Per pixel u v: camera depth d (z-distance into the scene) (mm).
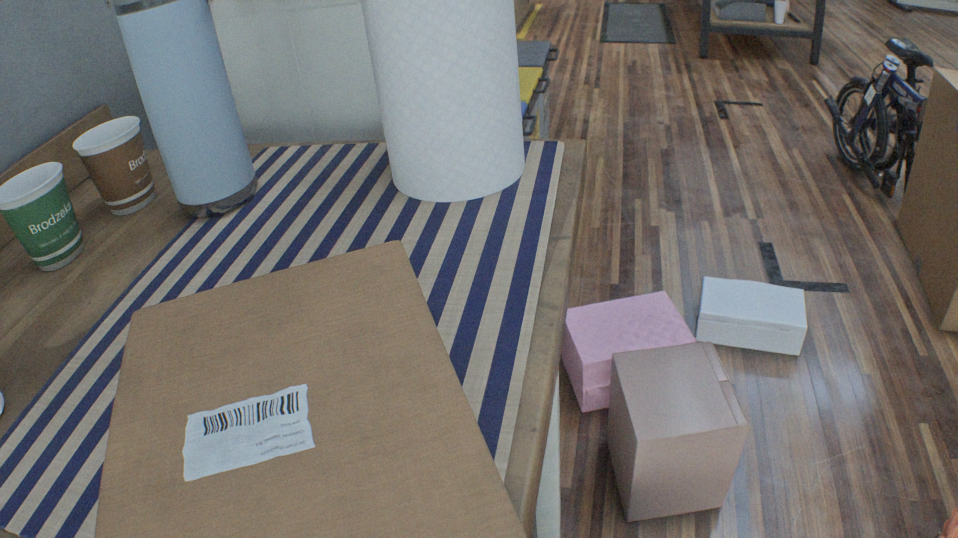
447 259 449
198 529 271
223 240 502
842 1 5088
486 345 371
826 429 1329
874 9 4858
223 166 512
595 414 1455
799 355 1536
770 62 3516
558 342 387
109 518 275
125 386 357
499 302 404
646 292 1813
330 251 472
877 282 1742
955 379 1381
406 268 437
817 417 1362
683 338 1404
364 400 337
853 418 1342
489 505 276
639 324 1458
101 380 369
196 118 477
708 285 1649
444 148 488
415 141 490
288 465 302
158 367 370
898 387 1395
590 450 1370
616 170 2457
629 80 3334
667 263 1920
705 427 1050
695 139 2649
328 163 607
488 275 429
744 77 3298
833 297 1709
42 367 387
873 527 1100
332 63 728
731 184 2299
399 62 452
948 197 1536
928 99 1697
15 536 270
